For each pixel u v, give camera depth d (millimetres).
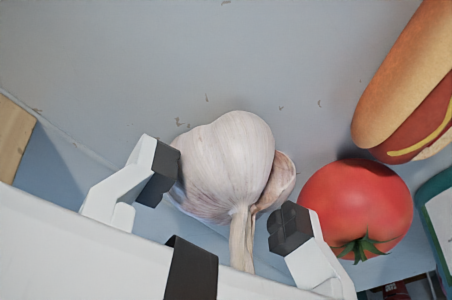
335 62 129
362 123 123
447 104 105
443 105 106
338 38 121
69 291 62
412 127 116
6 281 56
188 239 243
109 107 143
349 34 119
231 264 132
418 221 241
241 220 130
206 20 114
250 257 131
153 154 114
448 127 115
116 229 79
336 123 156
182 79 134
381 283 357
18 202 68
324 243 135
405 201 147
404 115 109
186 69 130
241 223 130
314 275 132
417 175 193
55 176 180
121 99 140
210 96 141
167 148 120
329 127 158
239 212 131
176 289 73
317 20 115
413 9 111
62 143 159
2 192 67
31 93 134
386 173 151
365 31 118
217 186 124
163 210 210
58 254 66
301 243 137
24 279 58
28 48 118
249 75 133
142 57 125
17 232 63
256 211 136
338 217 146
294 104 146
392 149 125
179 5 109
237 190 124
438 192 184
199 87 137
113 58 124
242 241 129
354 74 134
